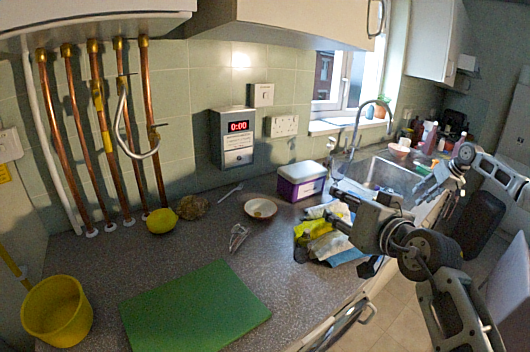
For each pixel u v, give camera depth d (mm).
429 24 1071
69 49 372
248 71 737
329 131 1093
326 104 1262
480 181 2089
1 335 519
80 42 405
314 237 577
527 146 1321
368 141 1423
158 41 537
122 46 442
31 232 528
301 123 989
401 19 1183
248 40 635
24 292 560
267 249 596
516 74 1372
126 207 631
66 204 530
